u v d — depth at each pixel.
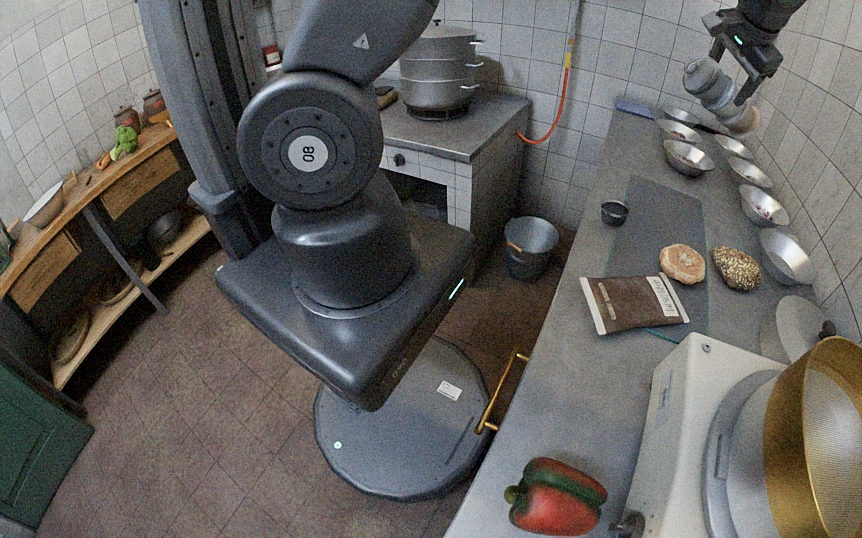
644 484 0.233
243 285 0.345
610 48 1.107
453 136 1.096
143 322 1.205
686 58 0.977
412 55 1.003
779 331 0.343
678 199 0.657
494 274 1.570
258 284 0.348
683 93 1.075
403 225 0.331
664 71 1.059
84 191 0.721
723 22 0.254
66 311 0.897
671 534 0.156
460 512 0.259
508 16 1.196
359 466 0.729
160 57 0.198
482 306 1.433
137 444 0.763
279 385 1.103
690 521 0.160
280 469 0.869
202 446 0.857
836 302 0.377
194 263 1.541
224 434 0.916
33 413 0.379
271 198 0.228
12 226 0.426
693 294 0.458
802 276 0.466
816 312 0.348
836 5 0.323
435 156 1.085
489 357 1.254
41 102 0.503
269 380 1.112
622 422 0.325
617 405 0.341
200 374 1.075
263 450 0.906
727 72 0.918
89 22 0.577
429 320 0.366
